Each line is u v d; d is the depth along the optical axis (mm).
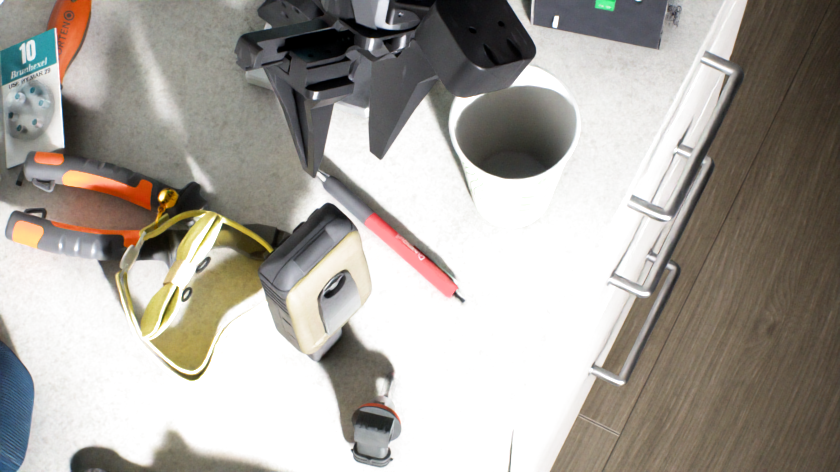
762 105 1979
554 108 1076
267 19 1103
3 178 1163
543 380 1280
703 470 1835
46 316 1127
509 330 1112
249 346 1115
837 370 1867
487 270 1127
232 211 1148
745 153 1959
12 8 1208
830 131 1965
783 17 2017
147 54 1191
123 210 1151
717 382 1868
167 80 1184
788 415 1852
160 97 1179
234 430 1096
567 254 1128
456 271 1127
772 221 1930
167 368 1094
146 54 1191
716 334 1887
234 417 1099
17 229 1118
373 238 1137
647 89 1167
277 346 1114
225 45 1191
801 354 1875
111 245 1118
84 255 1119
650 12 1130
